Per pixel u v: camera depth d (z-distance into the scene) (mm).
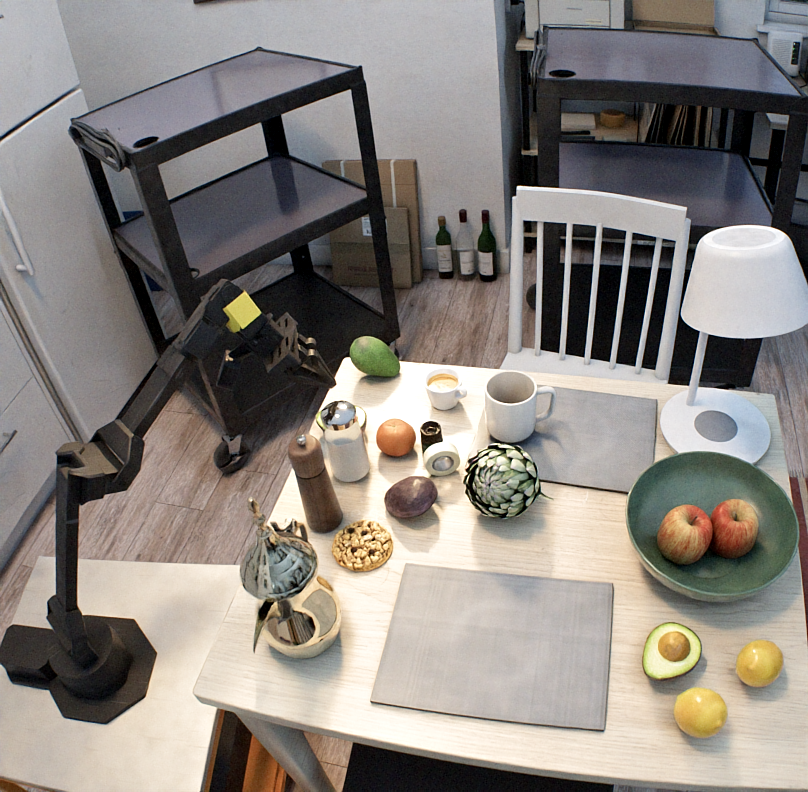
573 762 749
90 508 2141
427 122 2474
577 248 2914
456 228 2760
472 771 1018
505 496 958
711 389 1147
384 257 2135
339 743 1516
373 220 2031
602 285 2364
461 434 1164
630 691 804
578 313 2261
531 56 2786
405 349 2538
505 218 2700
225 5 2308
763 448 1034
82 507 2148
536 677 832
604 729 773
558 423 1147
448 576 959
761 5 2328
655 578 871
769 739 720
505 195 2653
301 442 941
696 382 1088
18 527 2059
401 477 1110
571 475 1064
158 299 3012
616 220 1459
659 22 2413
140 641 1131
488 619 902
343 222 1969
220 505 2095
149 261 1870
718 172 1928
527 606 909
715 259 856
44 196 1899
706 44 1730
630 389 1194
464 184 2616
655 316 2208
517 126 2890
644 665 793
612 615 886
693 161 1993
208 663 902
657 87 1467
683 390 1176
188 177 2894
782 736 719
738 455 1032
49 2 1732
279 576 786
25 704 1056
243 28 2362
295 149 2684
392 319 2291
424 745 790
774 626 831
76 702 1048
